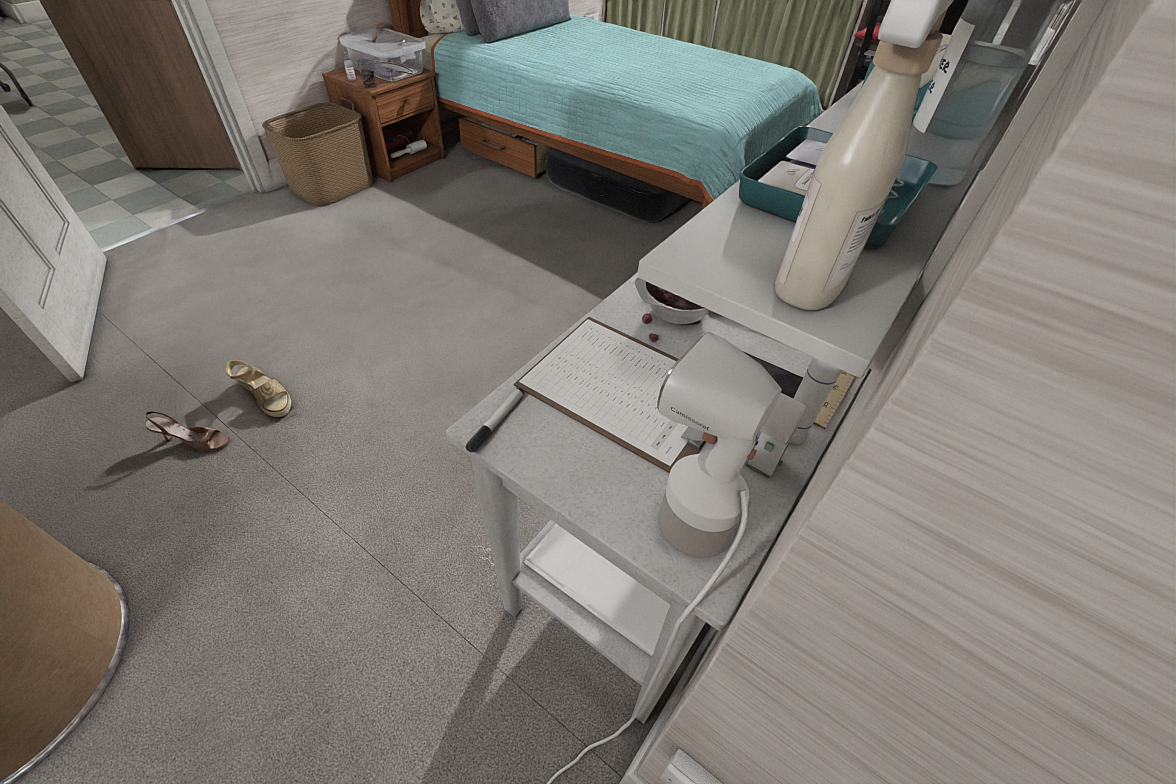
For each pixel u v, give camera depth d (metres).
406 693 1.283
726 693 0.591
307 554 1.508
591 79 2.507
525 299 2.310
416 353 2.064
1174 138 0.160
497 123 2.916
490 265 2.469
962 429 0.253
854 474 0.308
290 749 1.199
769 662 0.493
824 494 0.334
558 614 1.204
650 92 2.401
